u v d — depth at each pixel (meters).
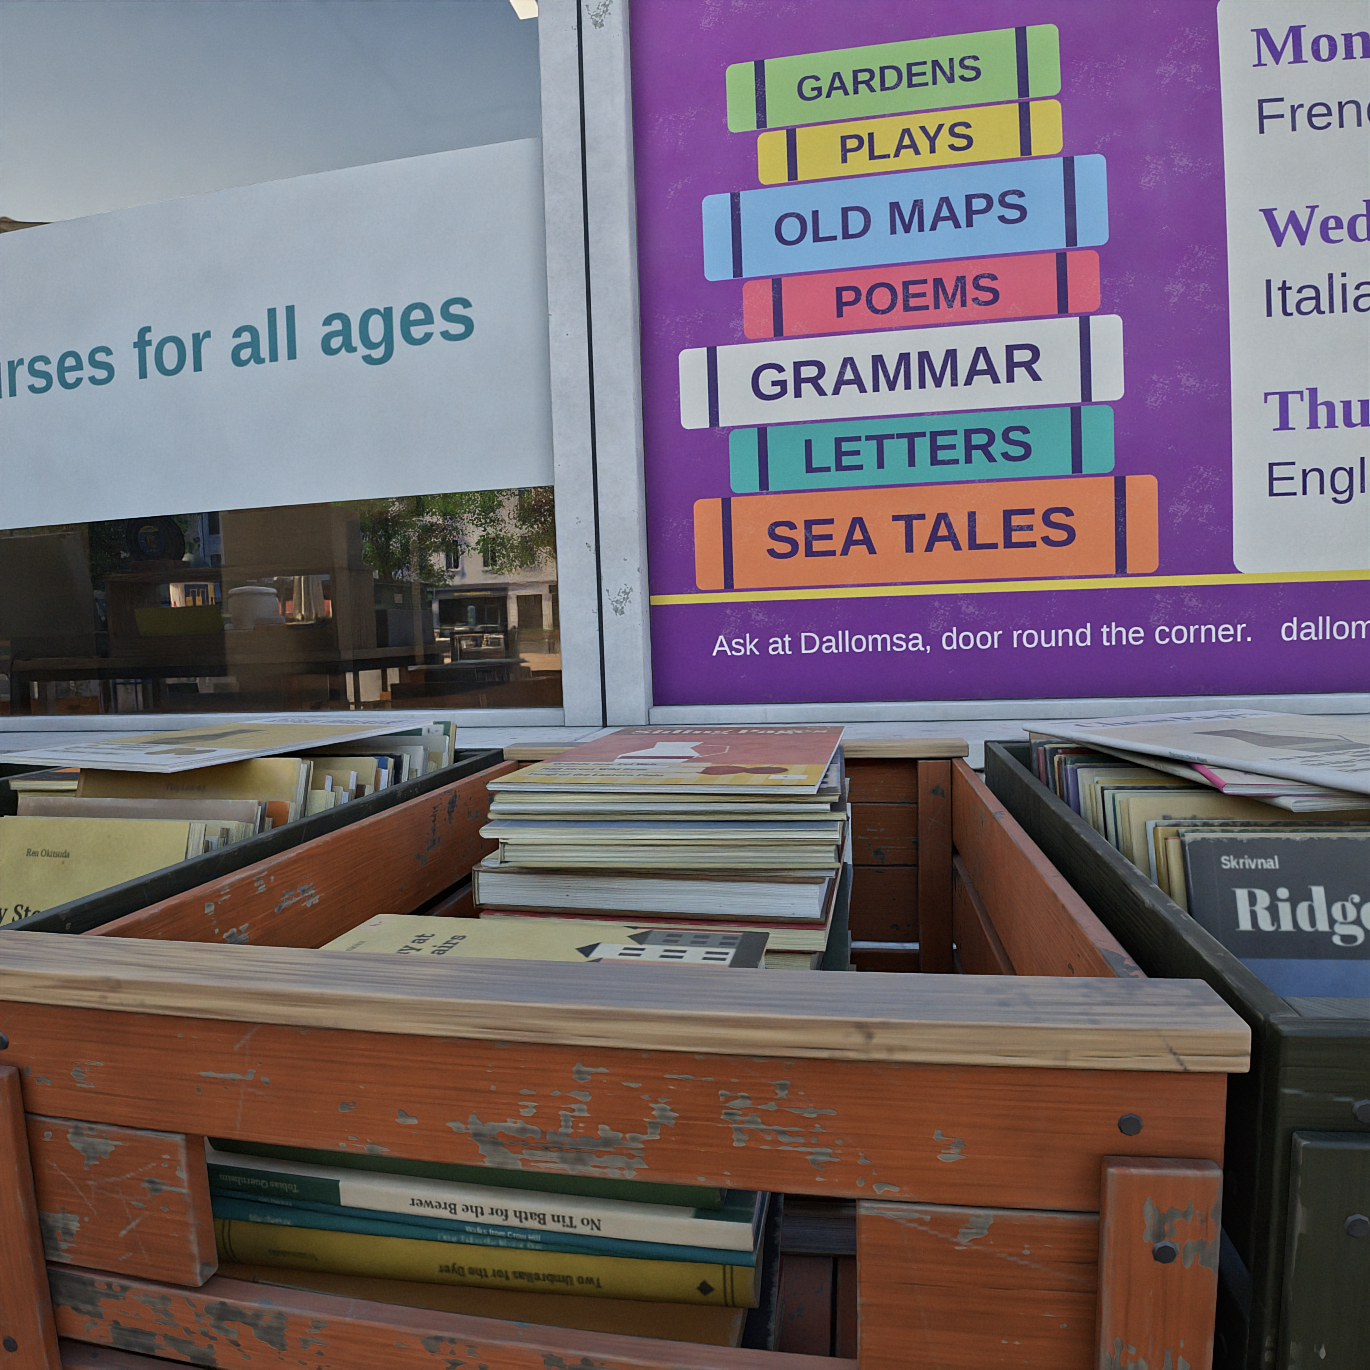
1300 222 1.284
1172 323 1.329
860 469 1.431
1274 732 0.554
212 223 1.616
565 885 0.518
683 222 1.455
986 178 1.363
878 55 1.379
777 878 0.486
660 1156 0.257
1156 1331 0.227
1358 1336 0.213
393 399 1.572
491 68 4.814
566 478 1.473
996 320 1.376
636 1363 0.264
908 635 1.435
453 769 0.762
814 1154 0.249
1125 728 0.602
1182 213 1.314
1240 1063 0.222
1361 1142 0.212
